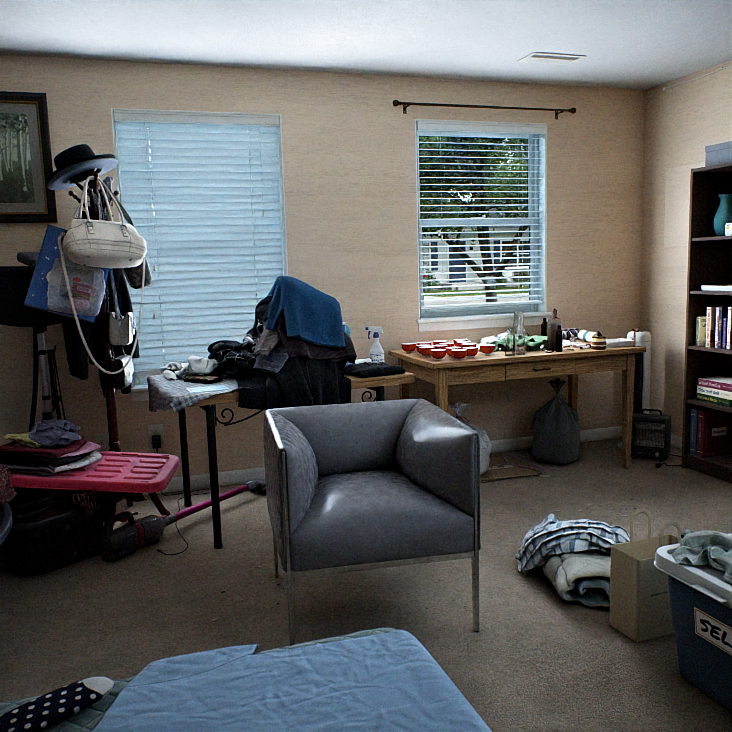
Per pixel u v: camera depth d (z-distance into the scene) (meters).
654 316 5.067
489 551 3.269
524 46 3.891
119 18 3.273
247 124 4.171
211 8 3.183
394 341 4.632
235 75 4.126
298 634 2.582
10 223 3.859
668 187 4.847
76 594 2.959
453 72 4.379
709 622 2.071
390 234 4.535
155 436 4.195
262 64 4.081
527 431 5.025
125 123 4.006
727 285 4.338
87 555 3.321
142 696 1.228
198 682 1.265
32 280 3.412
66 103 3.872
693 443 4.405
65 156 3.477
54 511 3.213
